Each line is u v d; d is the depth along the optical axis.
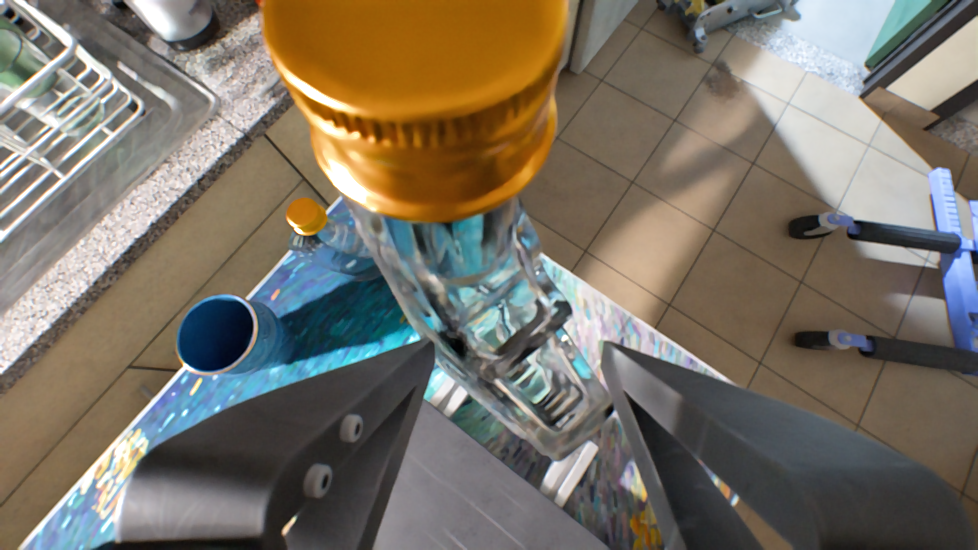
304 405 0.070
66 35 0.438
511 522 0.403
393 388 0.092
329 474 0.061
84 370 0.562
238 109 0.553
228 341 0.457
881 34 1.657
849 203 1.481
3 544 0.608
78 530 0.436
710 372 0.478
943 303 1.367
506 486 0.412
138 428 0.467
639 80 1.653
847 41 1.703
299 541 0.079
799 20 1.739
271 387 0.479
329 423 0.064
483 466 0.418
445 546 0.397
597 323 0.497
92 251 0.494
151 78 0.568
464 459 0.420
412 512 0.406
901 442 1.240
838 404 1.276
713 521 0.082
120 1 0.603
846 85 1.636
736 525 0.081
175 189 0.518
